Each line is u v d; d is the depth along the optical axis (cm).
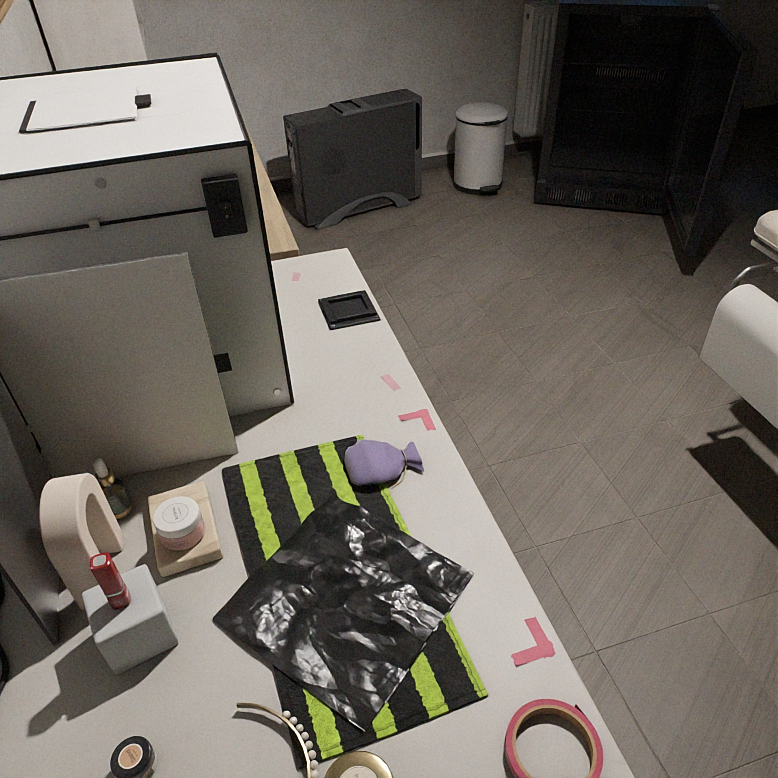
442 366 229.1
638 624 154.8
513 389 218.9
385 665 69.7
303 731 65.2
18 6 185.9
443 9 309.0
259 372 97.0
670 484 186.4
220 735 65.5
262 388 99.0
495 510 181.2
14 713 67.8
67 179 73.1
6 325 73.8
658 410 209.4
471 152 318.6
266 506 86.7
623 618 156.0
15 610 76.7
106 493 85.0
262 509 86.4
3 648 73.2
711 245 286.3
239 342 92.7
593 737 63.1
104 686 69.6
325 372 108.0
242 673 70.2
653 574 164.7
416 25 309.9
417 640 71.7
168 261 73.8
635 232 297.0
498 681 68.8
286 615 74.3
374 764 58.6
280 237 145.4
